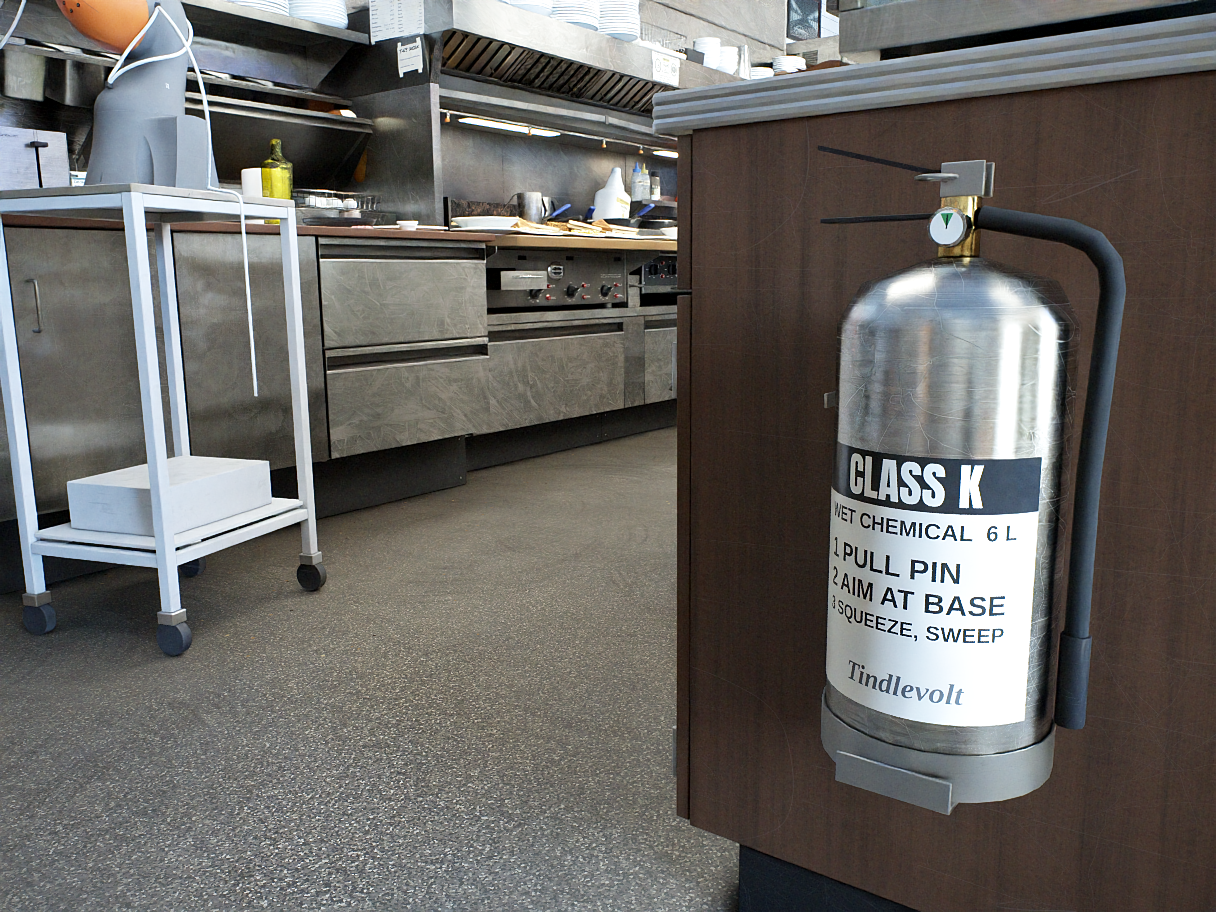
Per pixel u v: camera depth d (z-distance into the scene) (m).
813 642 1.016
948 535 0.707
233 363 2.637
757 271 0.990
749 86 0.957
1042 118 0.814
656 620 2.134
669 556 2.624
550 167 4.829
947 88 0.847
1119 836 0.864
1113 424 0.817
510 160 4.601
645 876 1.221
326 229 2.794
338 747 1.568
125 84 1.977
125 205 1.805
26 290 2.209
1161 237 0.776
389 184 3.595
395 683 1.815
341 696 1.760
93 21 1.900
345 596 2.319
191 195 1.930
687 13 4.853
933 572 0.715
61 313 2.274
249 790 1.438
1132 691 0.840
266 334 2.709
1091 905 0.887
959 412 0.691
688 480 1.081
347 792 1.429
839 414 0.772
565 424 4.257
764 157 0.967
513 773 1.479
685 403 1.068
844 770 0.774
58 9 2.980
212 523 2.119
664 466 3.878
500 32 3.513
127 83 1.979
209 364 2.582
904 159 0.887
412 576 2.470
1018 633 0.722
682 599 1.110
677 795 1.157
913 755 0.742
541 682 1.812
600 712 1.684
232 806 1.395
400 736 1.603
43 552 2.033
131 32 1.942
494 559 2.613
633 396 4.445
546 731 1.616
